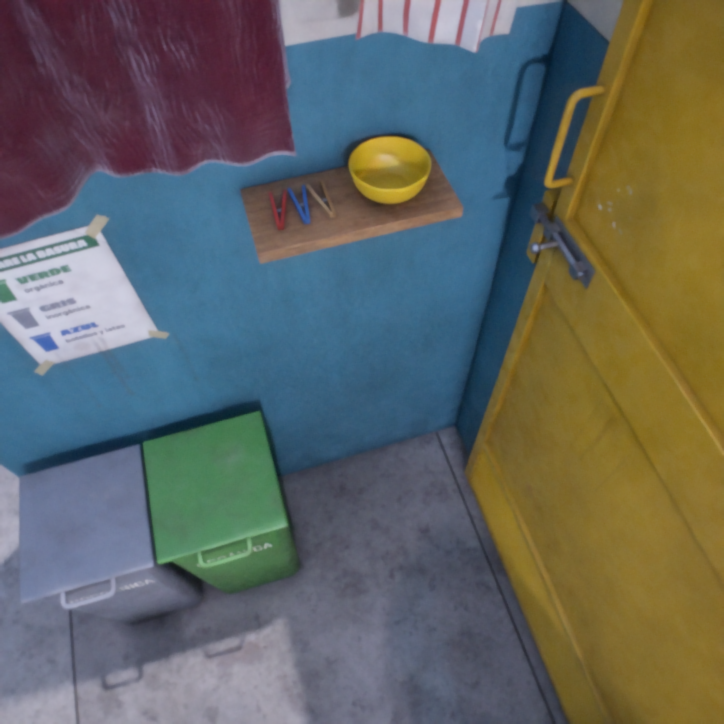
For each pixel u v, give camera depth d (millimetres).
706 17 522
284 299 1101
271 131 623
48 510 1197
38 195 611
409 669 1487
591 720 1260
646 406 768
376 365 1403
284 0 659
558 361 1004
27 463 1296
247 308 1090
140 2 489
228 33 522
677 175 616
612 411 876
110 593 1109
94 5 491
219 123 595
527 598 1497
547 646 1435
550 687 1457
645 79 624
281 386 1352
